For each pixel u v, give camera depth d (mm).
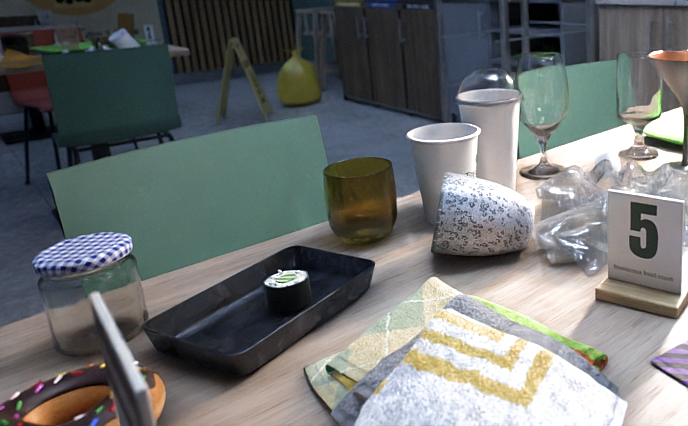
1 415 382
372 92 4981
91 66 2212
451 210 615
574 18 3417
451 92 4211
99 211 841
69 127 2243
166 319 517
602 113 1615
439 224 613
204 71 6502
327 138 4084
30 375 483
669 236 542
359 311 562
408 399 378
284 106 5133
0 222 2798
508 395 382
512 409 374
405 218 772
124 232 867
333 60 6610
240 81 6441
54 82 2172
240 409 438
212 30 6484
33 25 4637
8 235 2651
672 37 2896
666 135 1035
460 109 813
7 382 476
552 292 585
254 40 6821
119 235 526
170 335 518
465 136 782
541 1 3415
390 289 599
